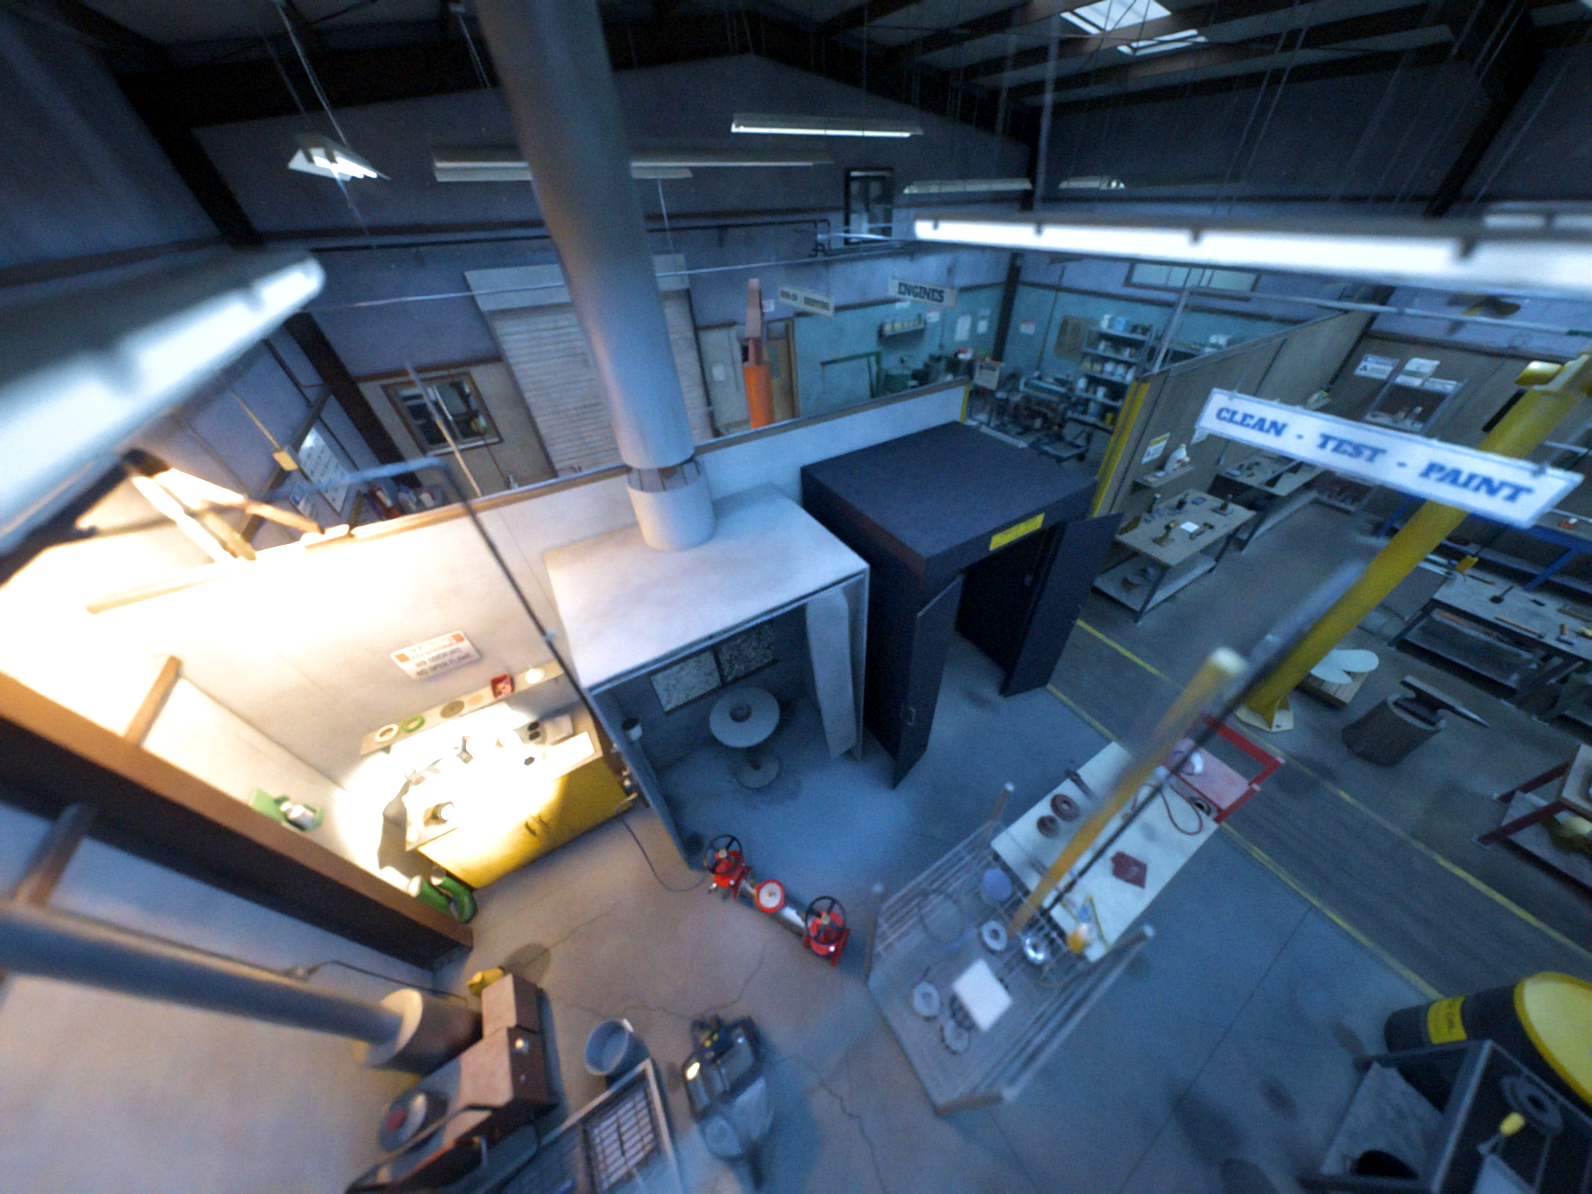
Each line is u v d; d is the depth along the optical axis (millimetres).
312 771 2837
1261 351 4931
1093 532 3467
